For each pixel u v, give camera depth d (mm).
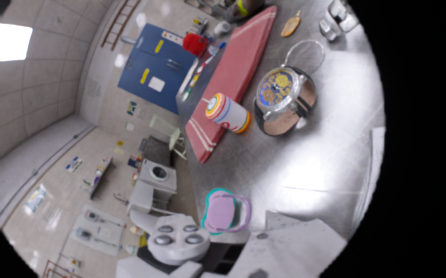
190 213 1458
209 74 428
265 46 156
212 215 93
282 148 88
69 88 2534
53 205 933
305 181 52
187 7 2354
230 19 323
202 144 237
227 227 93
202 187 186
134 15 2345
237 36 275
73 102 3001
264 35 153
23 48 571
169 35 1965
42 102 1620
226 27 393
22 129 1098
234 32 297
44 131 1855
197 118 333
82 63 2620
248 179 112
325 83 51
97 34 2414
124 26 2448
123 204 1814
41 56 1094
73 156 2036
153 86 2304
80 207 1277
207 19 2366
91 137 2917
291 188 61
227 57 292
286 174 72
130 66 2159
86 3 1328
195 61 859
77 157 2092
